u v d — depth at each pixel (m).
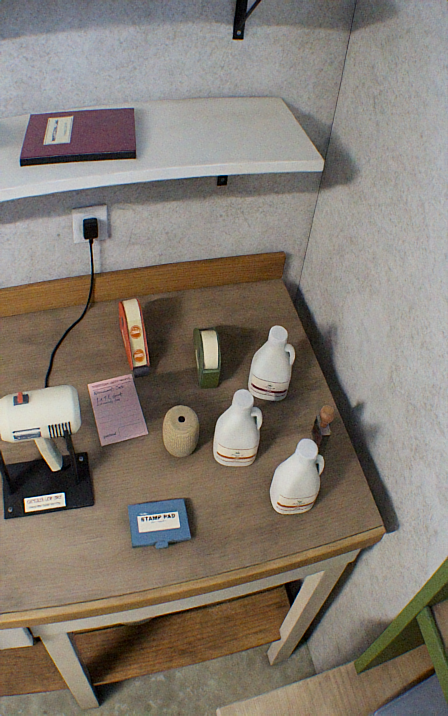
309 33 1.076
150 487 1.084
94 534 1.006
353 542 1.059
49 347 1.266
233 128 1.040
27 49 0.925
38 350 1.256
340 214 1.278
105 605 0.925
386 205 1.079
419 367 1.034
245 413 1.046
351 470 1.162
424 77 0.880
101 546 0.993
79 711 1.551
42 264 1.270
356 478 1.151
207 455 1.145
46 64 0.960
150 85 1.063
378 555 1.259
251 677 1.702
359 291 1.237
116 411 1.181
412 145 0.957
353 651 1.429
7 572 0.929
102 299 1.369
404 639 0.804
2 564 0.936
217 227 1.360
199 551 1.014
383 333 1.155
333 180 1.288
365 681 0.885
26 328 1.292
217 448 1.107
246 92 1.137
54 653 1.127
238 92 1.132
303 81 1.153
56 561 0.960
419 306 1.012
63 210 1.194
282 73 1.127
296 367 1.320
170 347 1.311
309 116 1.219
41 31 0.911
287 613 1.637
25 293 1.280
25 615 0.886
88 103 1.047
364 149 1.128
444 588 0.644
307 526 1.071
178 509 1.044
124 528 1.022
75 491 1.048
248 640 1.572
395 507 1.168
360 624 1.377
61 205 1.184
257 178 1.297
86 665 1.457
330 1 1.033
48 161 0.896
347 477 1.150
